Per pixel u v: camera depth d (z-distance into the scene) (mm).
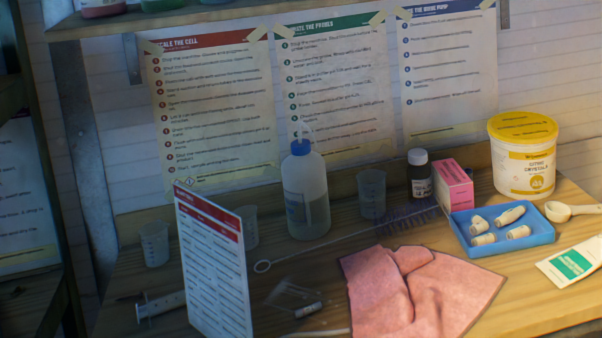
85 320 950
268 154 984
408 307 712
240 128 963
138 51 900
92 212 920
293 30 959
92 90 891
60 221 898
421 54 1030
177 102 927
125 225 929
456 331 690
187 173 952
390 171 1043
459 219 921
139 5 858
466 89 1067
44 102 875
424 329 672
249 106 961
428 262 825
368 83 1012
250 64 949
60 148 893
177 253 903
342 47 987
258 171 985
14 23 818
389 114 1033
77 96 884
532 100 1114
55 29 713
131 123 916
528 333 698
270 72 960
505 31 1071
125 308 784
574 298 734
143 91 912
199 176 958
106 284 946
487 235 855
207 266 686
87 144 900
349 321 718
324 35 975
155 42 902
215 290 682
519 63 1091
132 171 929
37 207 890
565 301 730
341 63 992
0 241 884
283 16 953
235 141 965
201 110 940
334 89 997
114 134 911
